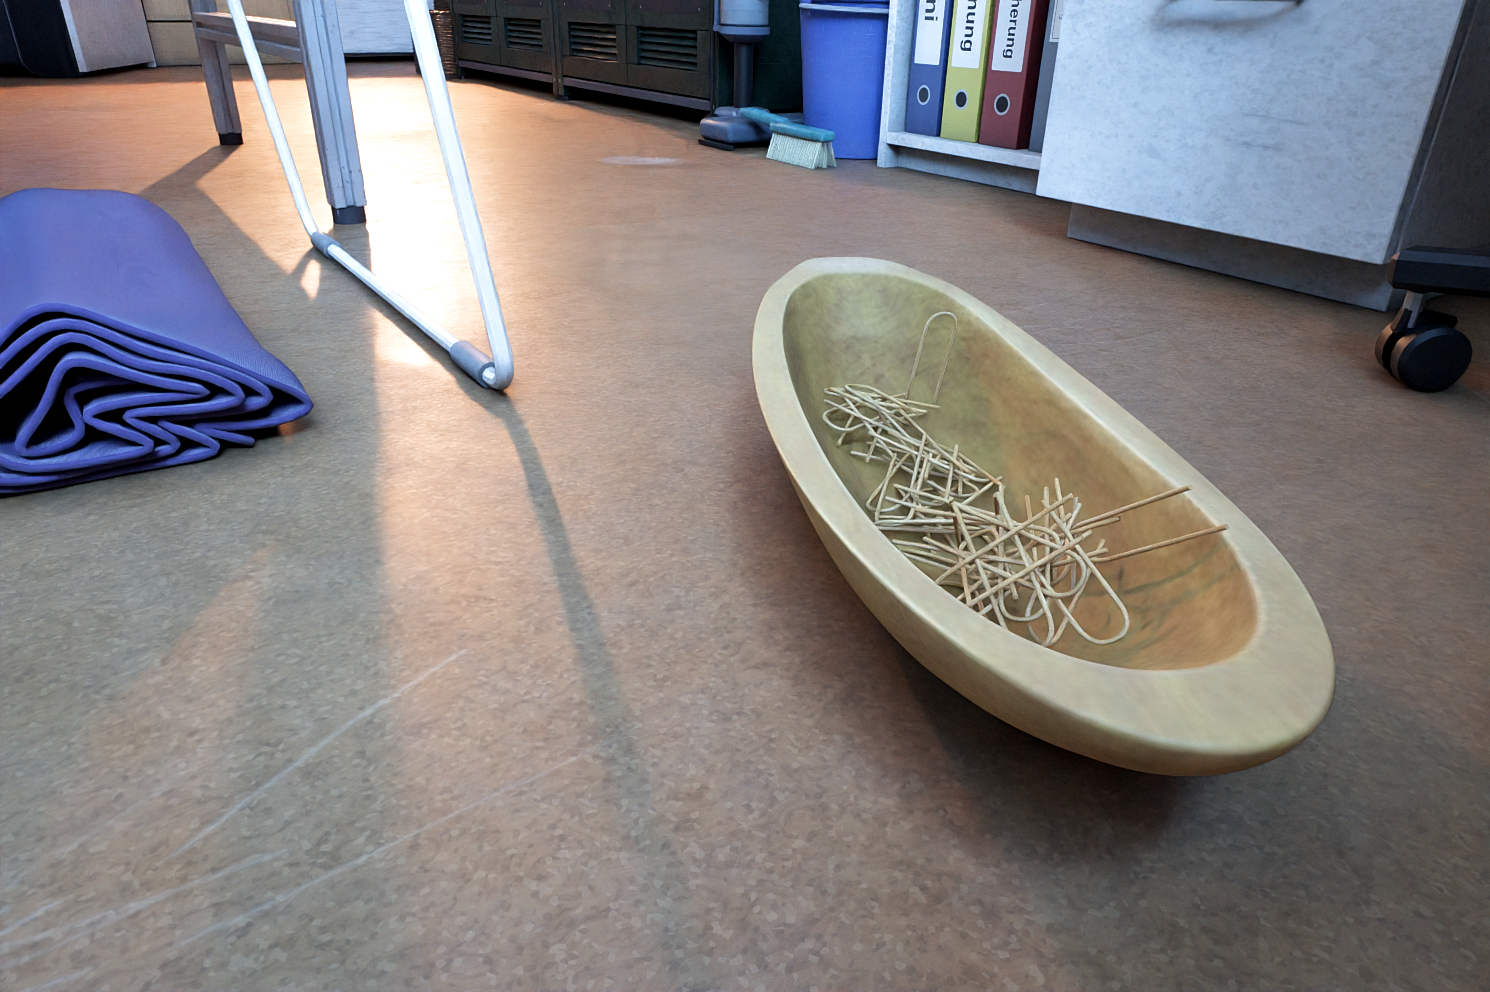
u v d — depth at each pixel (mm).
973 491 532
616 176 1556
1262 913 312
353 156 1178
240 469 588
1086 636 362
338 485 571
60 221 888
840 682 414
